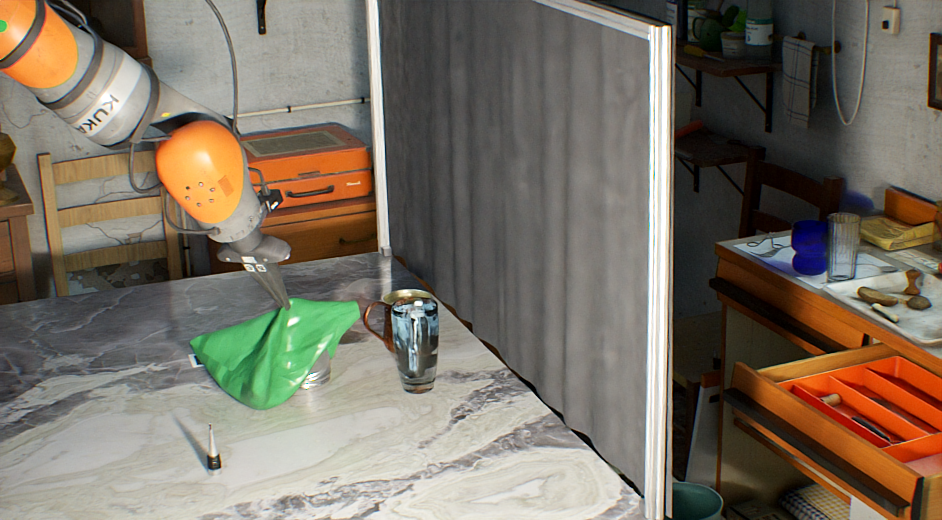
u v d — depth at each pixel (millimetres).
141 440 2261
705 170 4196
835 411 2526
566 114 2124
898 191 3382
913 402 2572
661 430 1926
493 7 2343
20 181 3768
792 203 3809
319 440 2248
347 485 2101
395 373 2493
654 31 1749
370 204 3959
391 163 3032
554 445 2207
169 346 2641
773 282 2994
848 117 3520
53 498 2078
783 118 3781
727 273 3160
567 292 2197
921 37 3210
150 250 4142
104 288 4191
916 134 3288
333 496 2070
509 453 2186
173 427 2305
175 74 4085
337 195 3961
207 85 4132
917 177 3308
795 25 3661
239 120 4203
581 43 2028
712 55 3848
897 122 3346
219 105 4165
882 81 3372
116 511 2038
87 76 2012
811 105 3568
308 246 3915
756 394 2557
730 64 3725
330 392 2423
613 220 2014
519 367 2466
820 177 3670
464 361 2534
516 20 2250
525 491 2068
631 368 2032
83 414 2361
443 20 2593
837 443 2345
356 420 2315
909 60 3264
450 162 2669
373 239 3949
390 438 2248
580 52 2035
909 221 3271
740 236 3850
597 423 2170
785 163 3808
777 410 2499
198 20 4064
